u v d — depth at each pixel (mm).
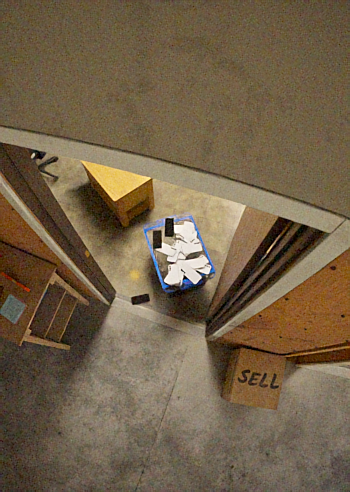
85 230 2771
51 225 1167
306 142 342
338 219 443
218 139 397
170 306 2447
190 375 2192
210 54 282
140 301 2457
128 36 290
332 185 388
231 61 281
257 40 249
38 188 981
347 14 190
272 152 381
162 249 2238
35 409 2039
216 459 1887
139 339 2323
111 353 2269
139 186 2337
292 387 2122
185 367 2221
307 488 1733
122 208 2487
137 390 2139
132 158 500
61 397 2096
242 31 246
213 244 2701
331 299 752
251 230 1293
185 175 494
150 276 2566
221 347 2290
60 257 1433
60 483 1775
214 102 341
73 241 1393
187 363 2236
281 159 386
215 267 2601
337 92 263
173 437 1972
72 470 1831
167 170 498
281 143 360
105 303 2414
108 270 2591
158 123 408
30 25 302
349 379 2118
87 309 2432
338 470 1777
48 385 2135
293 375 2166
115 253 2664
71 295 2155
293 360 2187
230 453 1905
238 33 249
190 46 281
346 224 445
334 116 291
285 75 272
